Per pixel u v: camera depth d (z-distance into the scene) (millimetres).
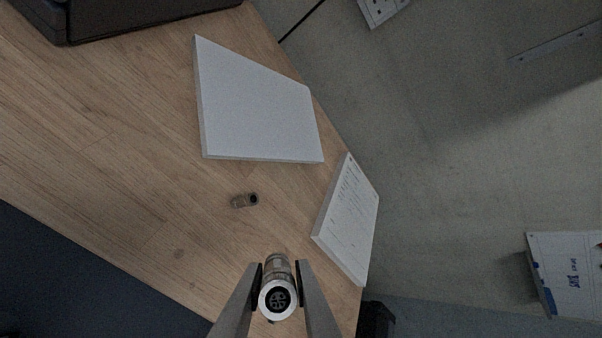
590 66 422
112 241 225
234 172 355
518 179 622
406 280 1252
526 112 509
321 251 464
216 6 397
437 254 987
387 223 973
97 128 240
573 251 704
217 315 281
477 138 589
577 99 461
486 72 488
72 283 673
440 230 877
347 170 596
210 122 326
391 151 717
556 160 553
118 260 225
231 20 443
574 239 674
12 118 197
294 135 469
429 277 1140
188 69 342
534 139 540
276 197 409
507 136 558
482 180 665
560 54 427
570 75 441
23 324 591
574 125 492
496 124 549
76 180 217
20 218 632
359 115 673
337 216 503
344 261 477
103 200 228
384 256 1168
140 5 259
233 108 365
